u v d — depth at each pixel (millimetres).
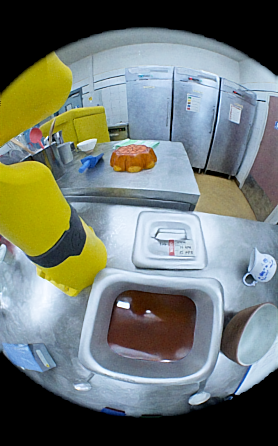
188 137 1591
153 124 1512
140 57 687
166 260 248
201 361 68
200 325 121
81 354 68
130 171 392
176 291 149
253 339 89
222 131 1334
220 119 1180
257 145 1124
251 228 298
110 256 262
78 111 771
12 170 52
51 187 108
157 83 917
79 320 166
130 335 128
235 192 1799
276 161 811
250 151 1367
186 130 1501
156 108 1281
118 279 139
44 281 208
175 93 1023
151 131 1616
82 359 63
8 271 195
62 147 449
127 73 770
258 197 1339
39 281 205
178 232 263
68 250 144
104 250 260
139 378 53
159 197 349
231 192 1790
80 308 183
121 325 139
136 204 387
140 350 111
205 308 128
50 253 119
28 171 71
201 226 301
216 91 802
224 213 1473
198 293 138
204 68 701
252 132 1141
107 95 1544
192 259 249
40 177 86
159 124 1499
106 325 129
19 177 60
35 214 88
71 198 403
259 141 1045
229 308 172
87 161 401
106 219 330
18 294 162
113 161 413
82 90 1316
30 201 79
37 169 83
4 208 53
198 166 1982
